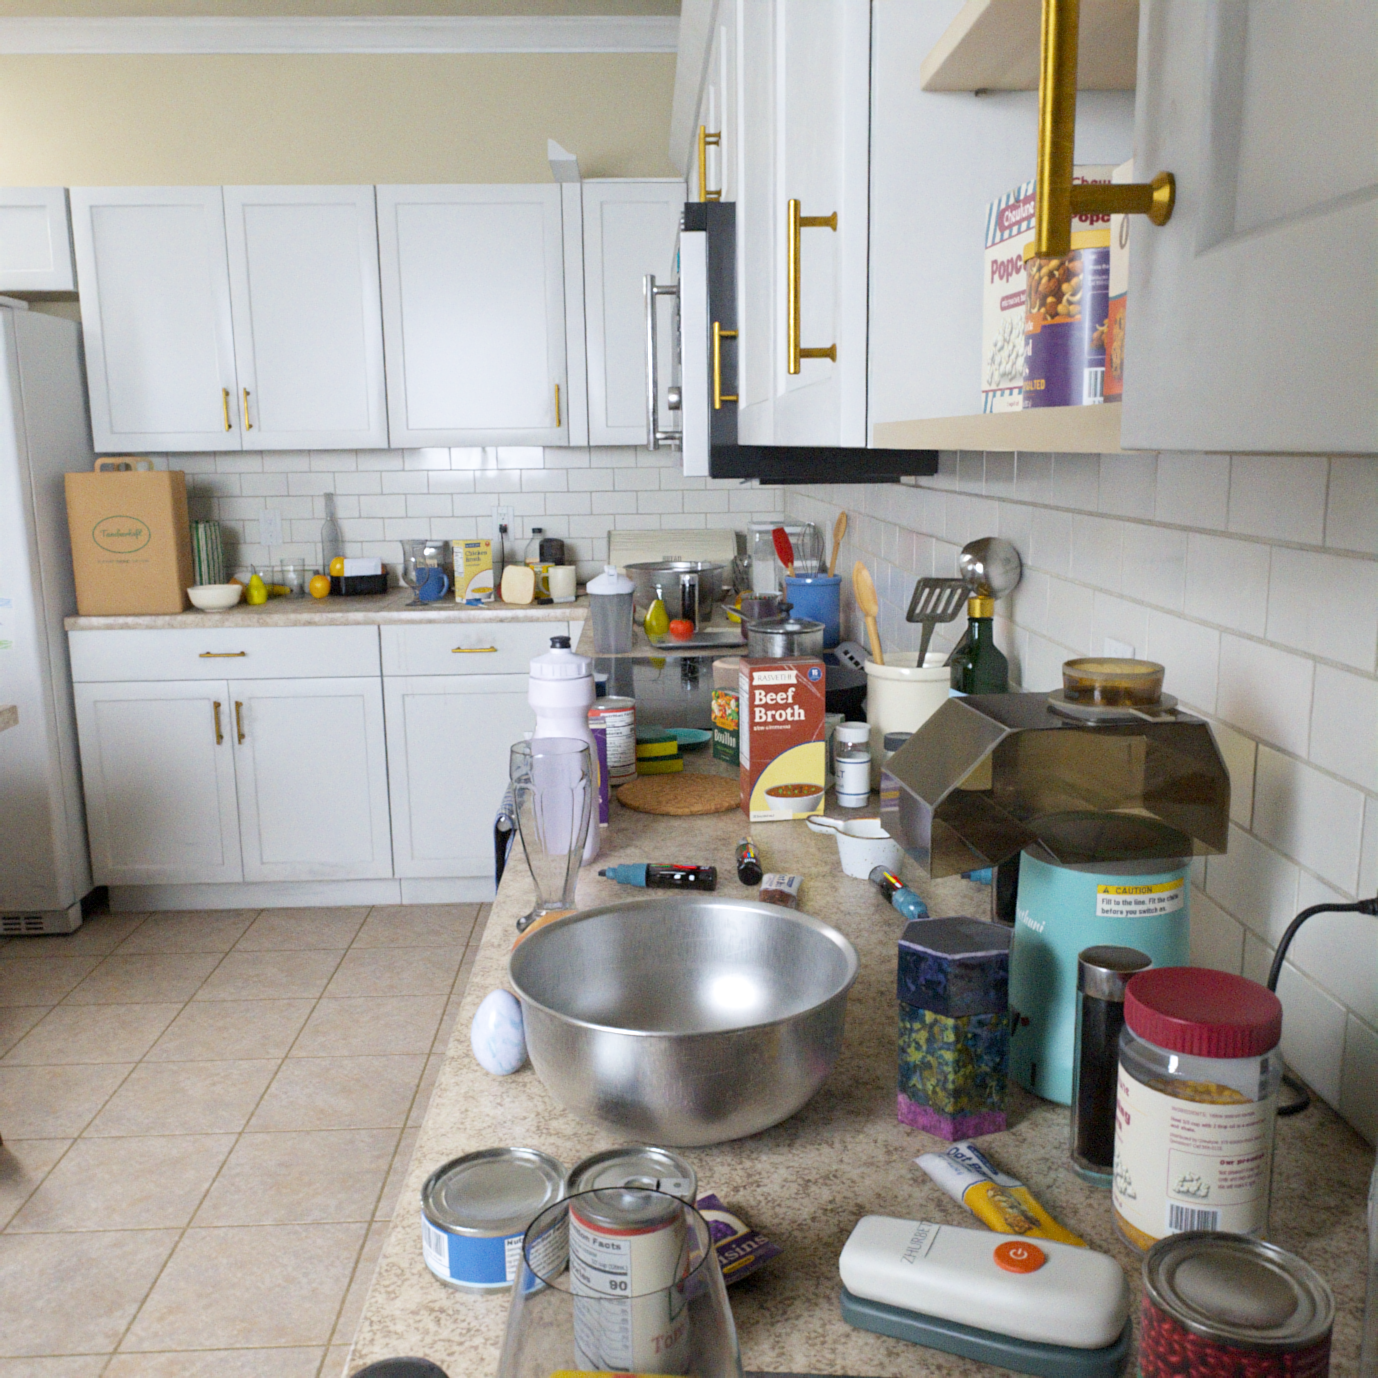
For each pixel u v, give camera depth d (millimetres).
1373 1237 715
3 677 3565
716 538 4139
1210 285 342
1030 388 735
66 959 3594
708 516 4342
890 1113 910
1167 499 1168
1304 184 309
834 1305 709
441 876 3883
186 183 4094
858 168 949
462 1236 717
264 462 4252
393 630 3743
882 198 934
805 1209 798
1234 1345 514
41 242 3808
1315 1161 843
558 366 3924
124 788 3804
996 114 927
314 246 3840
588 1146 873
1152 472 1201
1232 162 343
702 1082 802
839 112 957
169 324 3864
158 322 3862
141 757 3789
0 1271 2230
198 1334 2064
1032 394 734
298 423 3931
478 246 3859
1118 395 650
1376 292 265
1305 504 925
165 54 4023
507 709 3807
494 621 3743
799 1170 841
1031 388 734
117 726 3770
